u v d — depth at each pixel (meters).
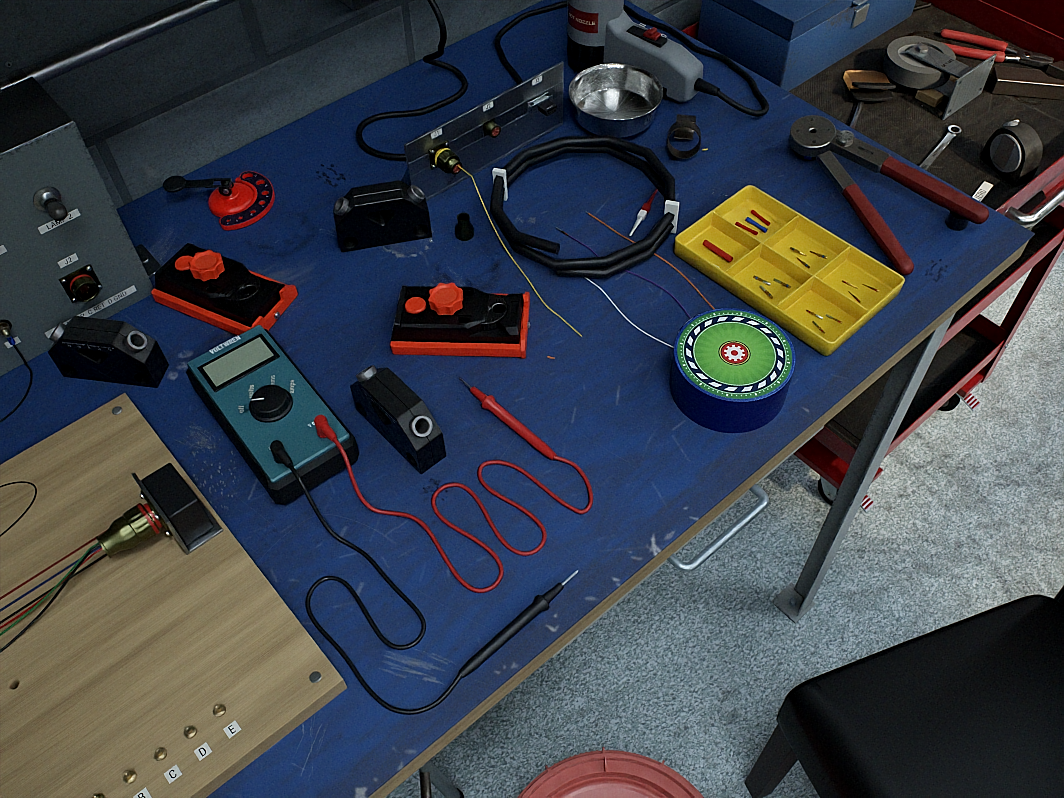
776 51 1.368
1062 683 1.180
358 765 0.681
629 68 1.128
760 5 1.345
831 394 0.877
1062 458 1.918
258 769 0.681
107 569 0.760
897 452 1.934
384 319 0.944
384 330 0.935
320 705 0.703
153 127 1.035
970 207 0.975
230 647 0.719
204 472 0.837
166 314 0.953
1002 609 1.256
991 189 1.282
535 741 1.594
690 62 1.114
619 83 1.144
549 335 0.927
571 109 1.146
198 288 0.925
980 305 1.468
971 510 1.849
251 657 0.713
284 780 0.676
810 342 0.906
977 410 1.995
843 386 0.883
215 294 0.921
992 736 1.143
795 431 0.853
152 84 1.004
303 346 0.924
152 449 0.831
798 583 1.725
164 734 0.679
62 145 0.810
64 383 0.901
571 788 1.318
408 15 1.177
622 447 0.845
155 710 0.690
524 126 1.083
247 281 0.936
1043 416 1.982
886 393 1.270
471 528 0.798
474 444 0.850
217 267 0.927
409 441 0.801
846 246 0.969
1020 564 1.776
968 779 1.115
